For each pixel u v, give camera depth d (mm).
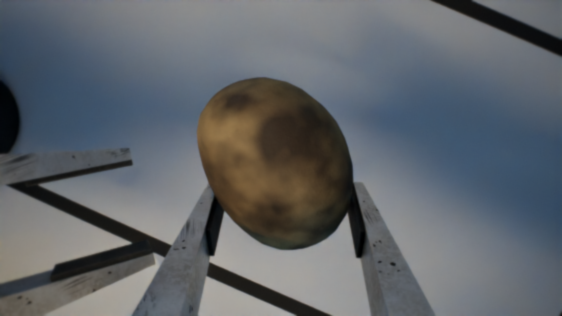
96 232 397
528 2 354
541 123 361
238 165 130
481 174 368
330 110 373
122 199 392
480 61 361
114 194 392
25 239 402
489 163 367
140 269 130
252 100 128
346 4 365
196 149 384
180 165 386
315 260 384
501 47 358
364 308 384
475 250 373
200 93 380
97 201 394
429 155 370
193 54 377
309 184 132
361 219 150
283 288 388
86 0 380
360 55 367
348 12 365
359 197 160
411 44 364
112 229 395
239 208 143
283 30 370
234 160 129
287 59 372
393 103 368
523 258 371
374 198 376
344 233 380
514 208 368
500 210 369
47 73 388
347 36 367
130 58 382
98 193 393
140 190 390
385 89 368
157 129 385
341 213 150
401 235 377
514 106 361
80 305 403
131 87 384
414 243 376
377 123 371
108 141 389
